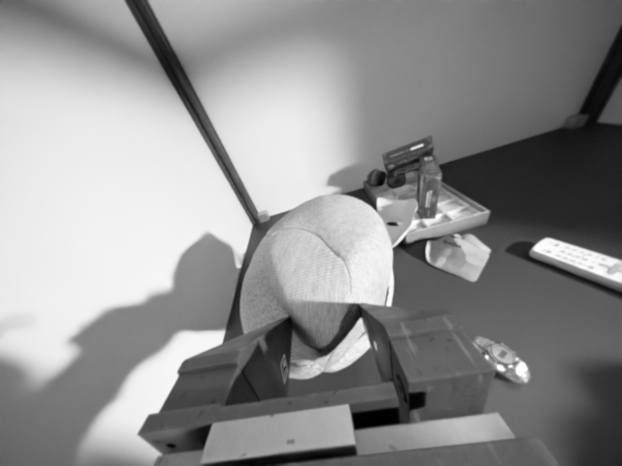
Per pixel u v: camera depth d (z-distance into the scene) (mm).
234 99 644
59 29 318
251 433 54
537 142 750
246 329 203
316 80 631
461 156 816
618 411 254
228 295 565
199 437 62
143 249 353
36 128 257
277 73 613
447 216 558
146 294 336
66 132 287
